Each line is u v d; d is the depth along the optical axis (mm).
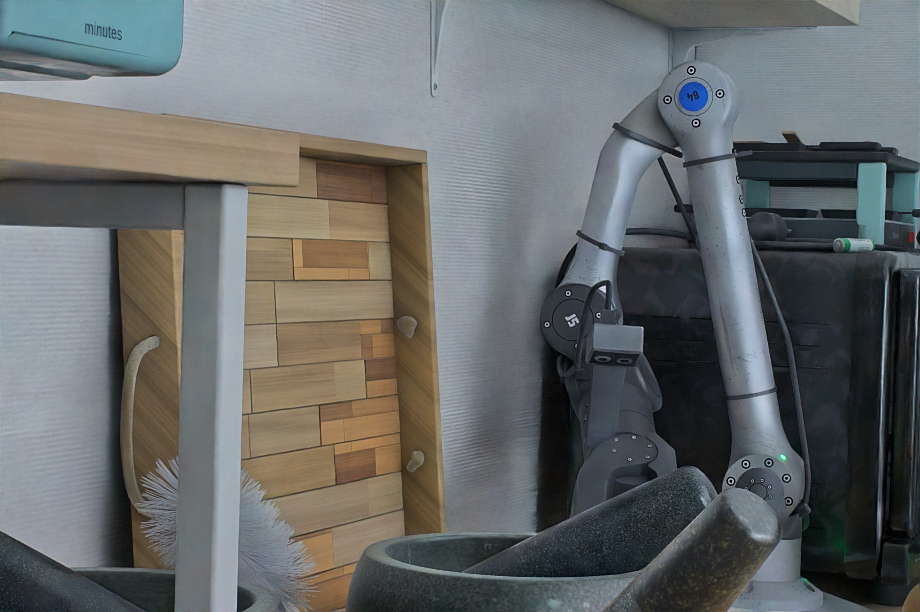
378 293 1576
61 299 1207
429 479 1590
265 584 971
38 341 1187
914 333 1791
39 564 835
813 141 2361
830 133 2352
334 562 1482
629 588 766
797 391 1745
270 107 1440
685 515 977
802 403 1821
